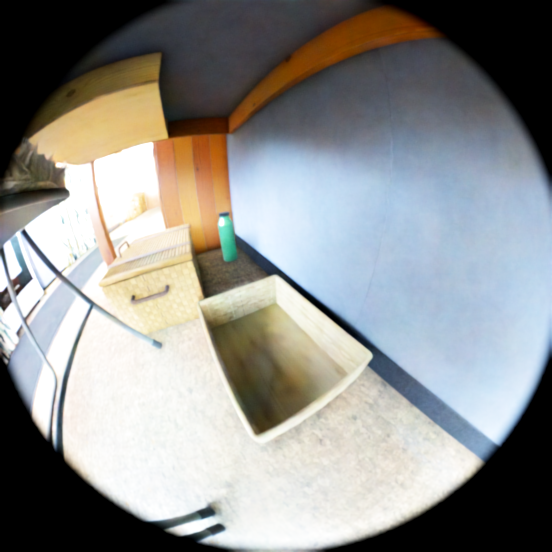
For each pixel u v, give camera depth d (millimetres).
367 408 228
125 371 276
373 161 202
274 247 589
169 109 351
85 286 614
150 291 371
